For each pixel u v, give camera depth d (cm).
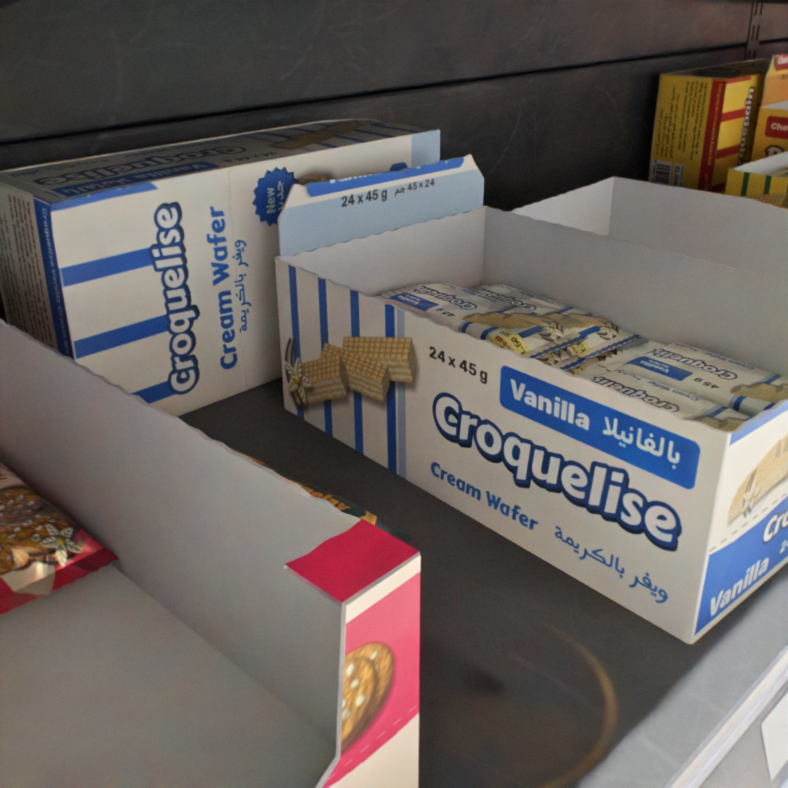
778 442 32.1
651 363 45.0
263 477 26.2
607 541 34.5
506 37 75.0
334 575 21.5
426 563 37.5
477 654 32.5
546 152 83.9
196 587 31.9
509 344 44.5
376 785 24.0
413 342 40.0
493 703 30.3
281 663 29.2
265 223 50.0
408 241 53.1
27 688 30.6
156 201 44.7
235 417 49.8
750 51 106.8
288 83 60.7
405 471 43.5
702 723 29.4
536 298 53.9
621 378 43.4
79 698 30.2
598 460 33.6
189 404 50.1
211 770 27.5
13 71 47.7
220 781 27.1
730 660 32.1
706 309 46.8
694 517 31.0
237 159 49.1
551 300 53.6
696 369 44.3
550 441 35.3
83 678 31.1
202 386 50.4
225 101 57.7
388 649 22.4
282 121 61.3
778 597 35.3
